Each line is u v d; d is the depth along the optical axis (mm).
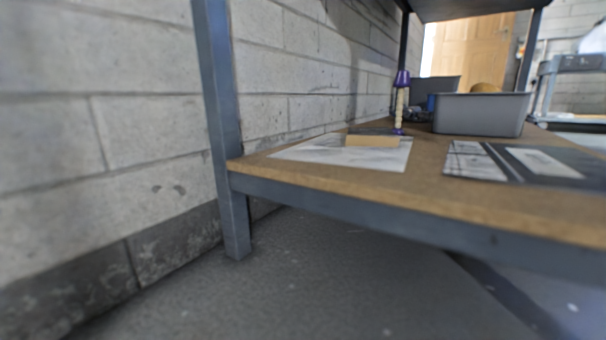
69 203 314
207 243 517
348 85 1003
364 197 287
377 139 494
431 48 3004
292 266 468
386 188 274
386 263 469
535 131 664
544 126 1990
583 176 284
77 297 335
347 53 949
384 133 537
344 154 440
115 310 373
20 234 279
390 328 335
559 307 353
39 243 294
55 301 315
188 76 424
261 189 392
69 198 313
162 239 430
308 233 582
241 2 493
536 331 318
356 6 955
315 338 324
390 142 491
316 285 418
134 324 349
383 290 403
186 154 447
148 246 411
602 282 188
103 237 353
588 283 194
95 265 349
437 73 2998
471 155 399
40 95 277
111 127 341
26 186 277
